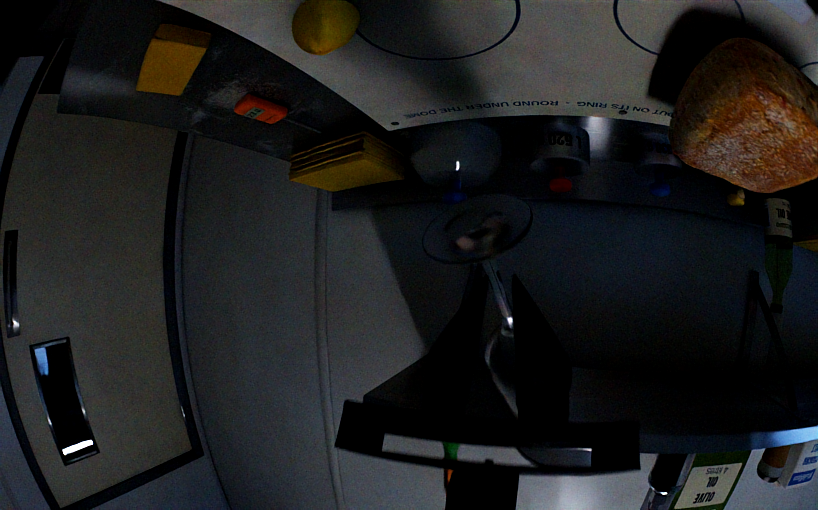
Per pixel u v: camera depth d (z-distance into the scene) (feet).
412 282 2.301
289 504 3.443
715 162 0.601
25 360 1.145
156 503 2.932
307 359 2.815
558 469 0.353
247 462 3.674
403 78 0.933
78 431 4.883
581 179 1.699
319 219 2.538
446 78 0.931
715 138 0.488
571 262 1.869
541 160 1.380
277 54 0.674
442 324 2.258
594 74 0.752
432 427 0.438
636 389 1.462
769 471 0.804
